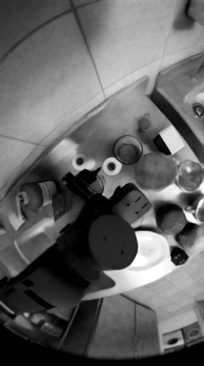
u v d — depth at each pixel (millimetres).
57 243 237
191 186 337
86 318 505
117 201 161
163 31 161
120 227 121
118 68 222
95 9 76
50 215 397
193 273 1061
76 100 237
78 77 183
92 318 501
